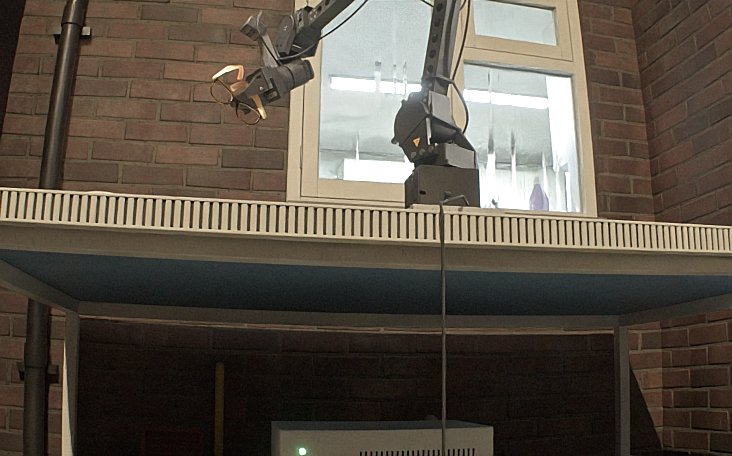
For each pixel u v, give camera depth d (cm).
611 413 247.0
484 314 226.3
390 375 233.9
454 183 106.2
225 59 246.2
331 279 144.5
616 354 238.1
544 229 100.0
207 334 224.6
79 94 232.6
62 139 222.0
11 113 226.3
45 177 216.0
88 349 215.5
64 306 185.4
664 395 251.1
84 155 228.6
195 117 239.4
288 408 224.6
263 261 97.3
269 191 239.4
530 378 243.5
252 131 242.6
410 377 235.2
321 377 229.3
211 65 244.7
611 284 154.3
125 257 121.5
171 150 235.3
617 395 234.6
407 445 128.6
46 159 217.4
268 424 222.3
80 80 233.8
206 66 244.2
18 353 210.0
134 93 236.7
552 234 100.1
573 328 250.7
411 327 226.1
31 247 90.0
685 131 249.5
